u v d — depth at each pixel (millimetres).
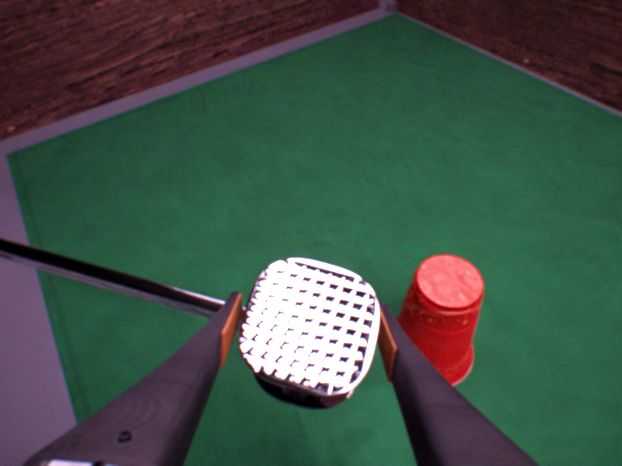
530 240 480
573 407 359
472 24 775
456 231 495
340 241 497
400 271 463
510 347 398
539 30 677
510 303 428
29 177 614
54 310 458
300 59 798
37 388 402
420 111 661
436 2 821
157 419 102
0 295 478
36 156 647
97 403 388
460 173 561
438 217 512
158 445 95
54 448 90
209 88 749
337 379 163
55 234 534
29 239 532
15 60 631
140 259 498
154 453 92
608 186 528
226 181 580
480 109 654
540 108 645
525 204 517
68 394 396
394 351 153
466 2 766
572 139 592
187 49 760
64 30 642
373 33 850
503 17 719
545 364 385
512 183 542
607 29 596
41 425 379
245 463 347
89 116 715
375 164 584
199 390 122
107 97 735
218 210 544
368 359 167
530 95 670
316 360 166
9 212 569
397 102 681
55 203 573
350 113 669
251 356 167
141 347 422
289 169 589
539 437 345
